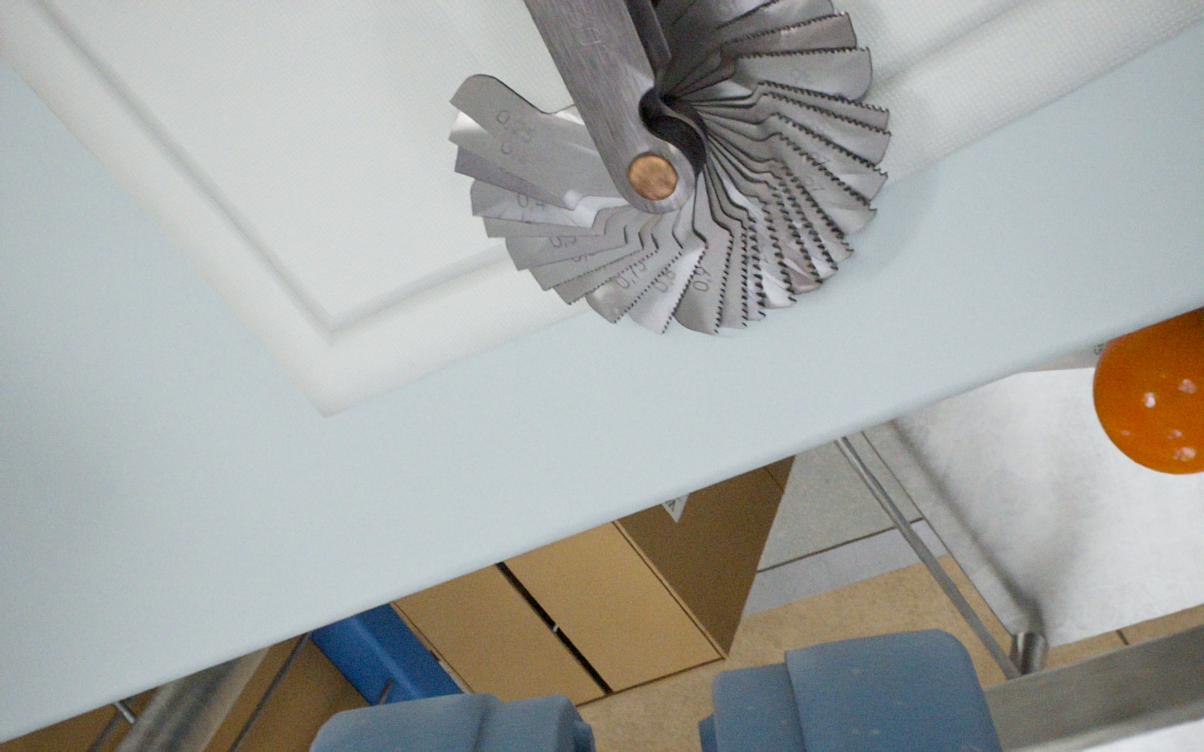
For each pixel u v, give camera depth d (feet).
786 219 0.671
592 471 0.813
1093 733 0.821
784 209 0.669
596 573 3.575
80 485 0.931
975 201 0.671
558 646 3.742
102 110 0.771
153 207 0.796
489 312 0.772
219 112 0.752
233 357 0.840
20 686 1.058
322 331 0.809
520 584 4.191
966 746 0.204
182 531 0.928
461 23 0.690
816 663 0.222
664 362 0.763
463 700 0.233
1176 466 2.471
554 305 0.759
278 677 4.092
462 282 0.767
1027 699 0.869
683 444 0.787
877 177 0.654
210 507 0.909
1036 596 3.301
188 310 0.831
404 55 0.707
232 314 0.824
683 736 5.107
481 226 0.746
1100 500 3.125
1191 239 0.653
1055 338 0.696
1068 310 0.687
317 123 0.740
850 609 4.611
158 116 0.764
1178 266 0.661
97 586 0.978
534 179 0.667
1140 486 3.081
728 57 0.651
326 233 0.774
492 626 3.767
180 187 0.784
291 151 0.753
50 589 0.992
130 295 0.836
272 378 0.841
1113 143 0.640
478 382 0.802
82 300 0.848
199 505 0.911
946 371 0.721
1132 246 0.662
